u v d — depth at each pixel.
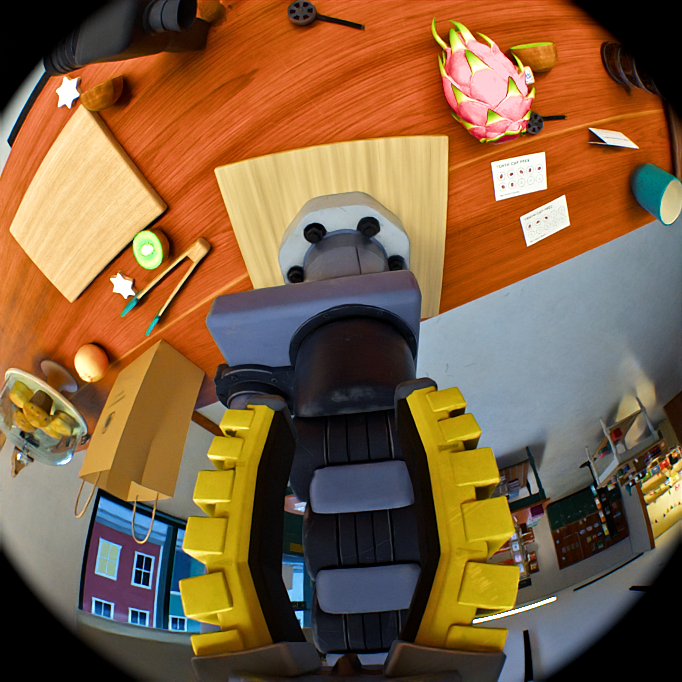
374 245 0.331
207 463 2.266
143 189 0.317
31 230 0.318
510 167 0.327
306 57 0.245
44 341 0.516
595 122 0.261
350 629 0.121
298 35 0.226
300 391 0.211
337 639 0.119
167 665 0.935
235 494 0.069
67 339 0.515
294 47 0.235
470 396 2.348
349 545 0.145
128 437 0.384
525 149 0.309
